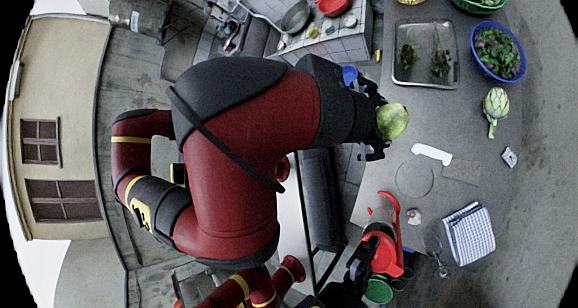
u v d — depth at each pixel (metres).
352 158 1.254
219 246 0.085
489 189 0.206
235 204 0.083
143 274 1.225
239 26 1.368
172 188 0.154
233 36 1.440
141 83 1.181
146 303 0.857
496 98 0.157
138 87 1.161
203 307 0.242
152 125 0.226
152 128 0.228
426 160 0.363
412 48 0.354
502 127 0.176
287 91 0.093
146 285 1.101
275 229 0.119
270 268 2.061
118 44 0.740
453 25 0.237
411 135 0.399
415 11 0.334
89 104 0.949
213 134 0.069
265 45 1.618
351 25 0.797
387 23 0.421
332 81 0.127
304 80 0.104
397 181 0.427
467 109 0.263
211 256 0.091
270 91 0.087
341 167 1.326
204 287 1.652
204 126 0.066
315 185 1.158
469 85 0.250
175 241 0.106
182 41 1.460
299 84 0.099
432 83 0.339
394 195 0.431
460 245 0.218
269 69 0.086
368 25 0.922
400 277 0.669
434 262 0.492
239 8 1.262
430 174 0.352
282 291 0.558
